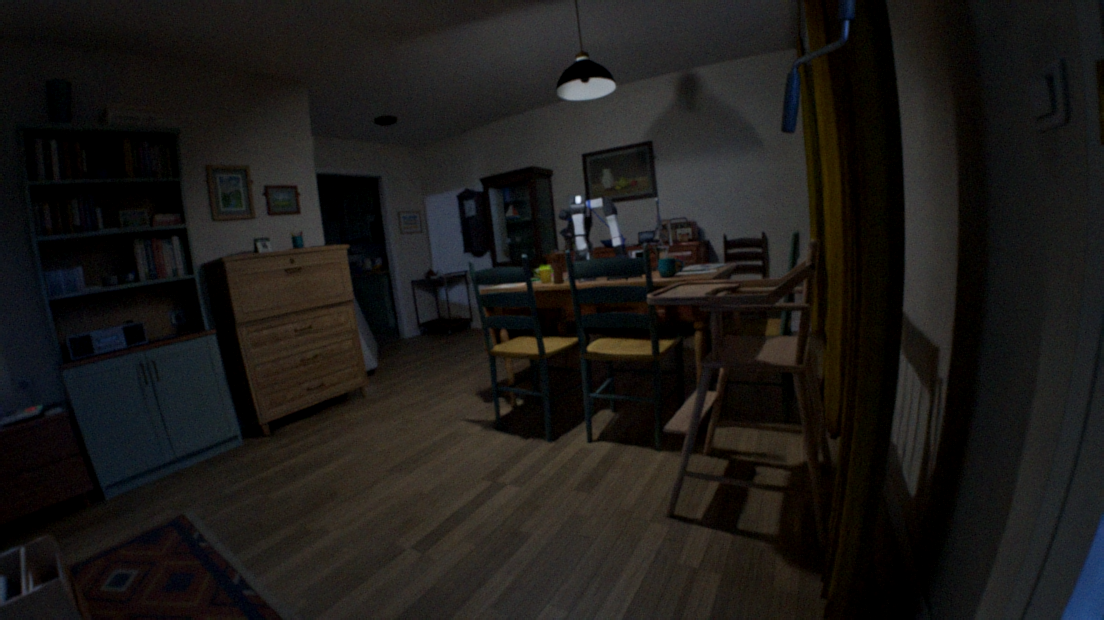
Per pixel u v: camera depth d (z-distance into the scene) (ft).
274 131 8.963
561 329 10.192
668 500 4.882
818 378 8.066
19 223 4.890
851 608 2.577
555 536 4.464
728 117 11.653
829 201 5.013
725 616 3.105
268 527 4.820
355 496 5.558
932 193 2.879
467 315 18.511
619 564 3.920
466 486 5.679
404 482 5.890
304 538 4.604
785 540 3.863
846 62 2.224
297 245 8.672
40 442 4.481
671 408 7.622
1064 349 1.281
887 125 1.967
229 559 4.148
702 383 4.216
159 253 6.483
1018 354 1.660
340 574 3.984
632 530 4.419
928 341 3.122
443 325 17.302
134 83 6.241
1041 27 1.180
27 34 4.402
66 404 5.235
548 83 12.320
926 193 3.026
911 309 3.645
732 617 3.082
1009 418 1.717
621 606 3.388
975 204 2.109
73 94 5.360
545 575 3.875
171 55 6.621
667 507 4.559
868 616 2.771
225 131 7.965
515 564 4.067
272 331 7.998
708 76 11.626
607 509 4.861
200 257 7.735
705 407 4.963
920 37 2.617
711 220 12.632
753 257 12.054
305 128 9.659
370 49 8.578
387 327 18.922
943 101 2.406
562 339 7.508
